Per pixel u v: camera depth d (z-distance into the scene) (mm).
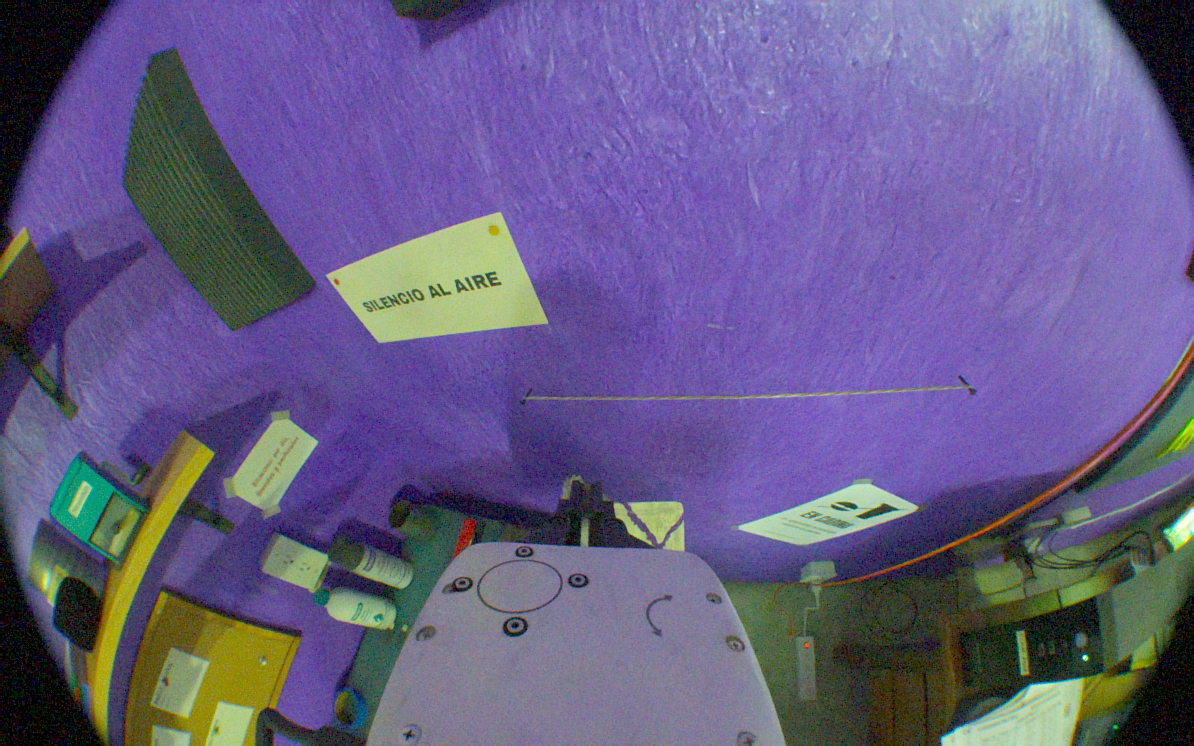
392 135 164
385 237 228
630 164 164
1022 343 167
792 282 196
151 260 234
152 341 248
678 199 174
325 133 162
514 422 412
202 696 185
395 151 172
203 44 87
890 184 134
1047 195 93
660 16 105
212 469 332
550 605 78
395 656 490
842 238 166
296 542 431
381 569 547
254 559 371
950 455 294
